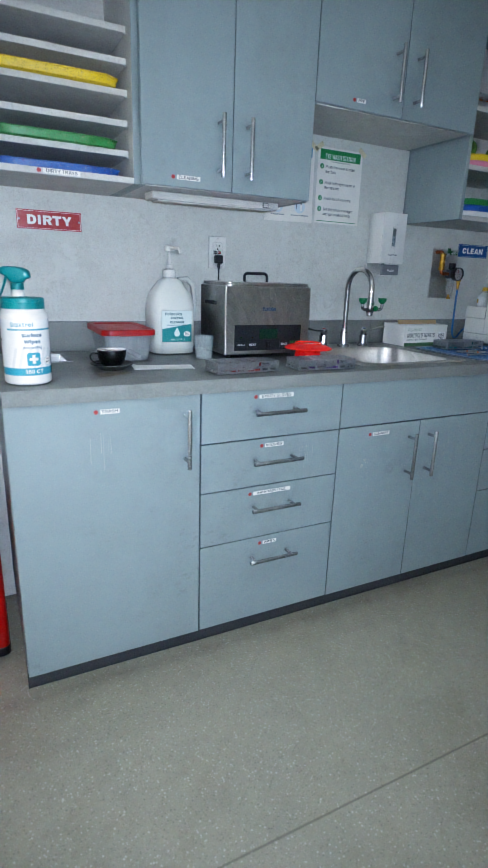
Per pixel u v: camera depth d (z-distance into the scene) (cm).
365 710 152.0
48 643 145.4
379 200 224.9
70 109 161.4
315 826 119.4
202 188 157.0
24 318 122.7
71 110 162.4
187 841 115.3
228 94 153.1
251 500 163.1
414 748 140.2
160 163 149.8
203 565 161.6
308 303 187.2
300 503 166.6
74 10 157.5
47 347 128.8
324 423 167.7
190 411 140.9
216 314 180.5
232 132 156.5
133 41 140.4
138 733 141.7
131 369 153.6
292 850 114.2
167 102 146.4
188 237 192.8
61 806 121.8
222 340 178.1
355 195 218.9
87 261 179.7
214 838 116.1
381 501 188.6
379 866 111.7
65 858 111.1
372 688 160.2
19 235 168.6
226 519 160.8
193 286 185.7
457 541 214.4
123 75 148.7
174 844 114.6
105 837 115.5
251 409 154.3
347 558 188.7
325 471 173.2
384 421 178.9
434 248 245.1
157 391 136.8
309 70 161.8
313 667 168.0
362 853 114.1
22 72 135.5
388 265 224.1
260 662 169.3
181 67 145.6
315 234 215.6
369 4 164.7
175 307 178.2
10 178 148.6
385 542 195.4
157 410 141.3
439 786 129.9
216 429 150.9
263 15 151.5
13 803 122.0
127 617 154.5
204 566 161.8
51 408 128.9
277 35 154.7
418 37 175.2
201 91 149.6
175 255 192.5
